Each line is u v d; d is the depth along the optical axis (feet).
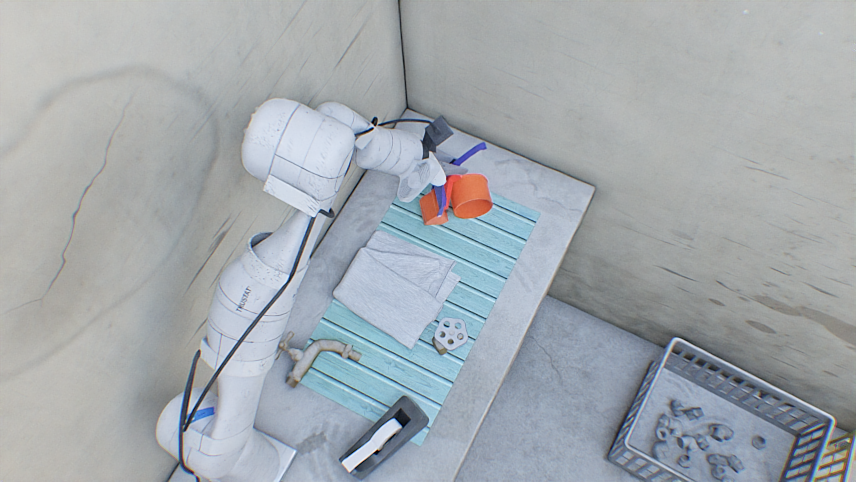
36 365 2.629
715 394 6.222
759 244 4.482
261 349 2.848
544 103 4.335
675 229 4.782
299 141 2.464
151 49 2.484
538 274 4.533
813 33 3.070
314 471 4.066
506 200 4.753
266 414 4.206
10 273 2.321
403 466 4.067
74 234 2.523
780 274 4.640
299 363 4.223
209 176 3.161
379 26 4.122
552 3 3.638
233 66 2.975
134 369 3.264
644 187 4.559
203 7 2.642
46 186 2.306
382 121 4.803
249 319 2.750
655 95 3.834
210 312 2.837
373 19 4.010
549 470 6.009
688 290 5.360
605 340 6.464
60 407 2.871
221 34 2.809
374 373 4.291
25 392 2.636
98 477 3.371
